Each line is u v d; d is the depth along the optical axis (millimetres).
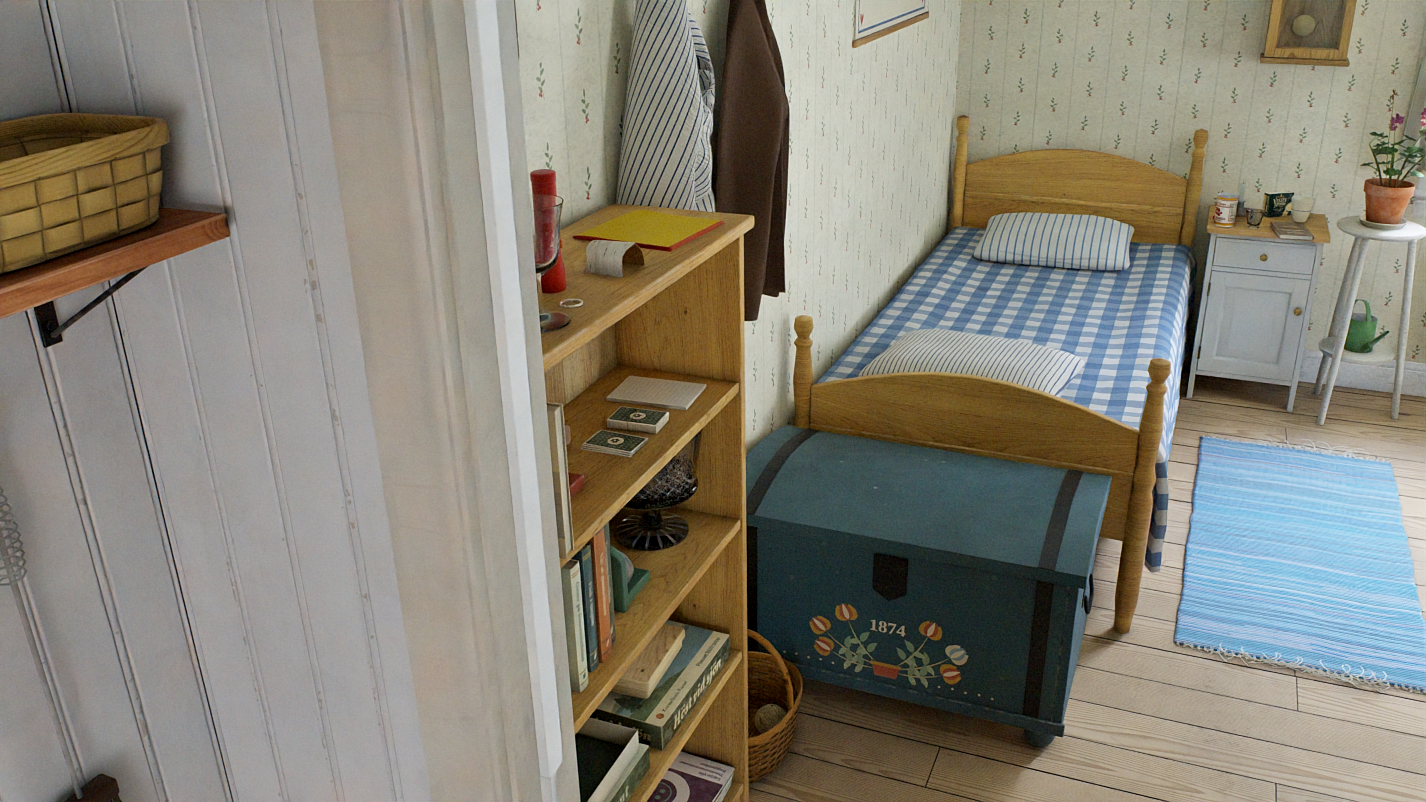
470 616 1132
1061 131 4663
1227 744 2697
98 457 1189
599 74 2038
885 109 3804
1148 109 4504
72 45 1072
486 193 1002
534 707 1221
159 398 1210
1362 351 4210
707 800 2361
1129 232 4475
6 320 1072
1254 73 4310
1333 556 3426
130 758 1281
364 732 1283
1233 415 4365
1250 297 4289
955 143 4848
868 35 3468
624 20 2094
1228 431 4236
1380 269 4389
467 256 1000
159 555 1282
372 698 1255
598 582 1760
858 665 2785
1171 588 3304
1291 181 4398
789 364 3248
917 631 2683
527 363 1117
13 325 1080
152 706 1301
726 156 2493
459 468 1056
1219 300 4334
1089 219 4492
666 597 1981
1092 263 4258
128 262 953
